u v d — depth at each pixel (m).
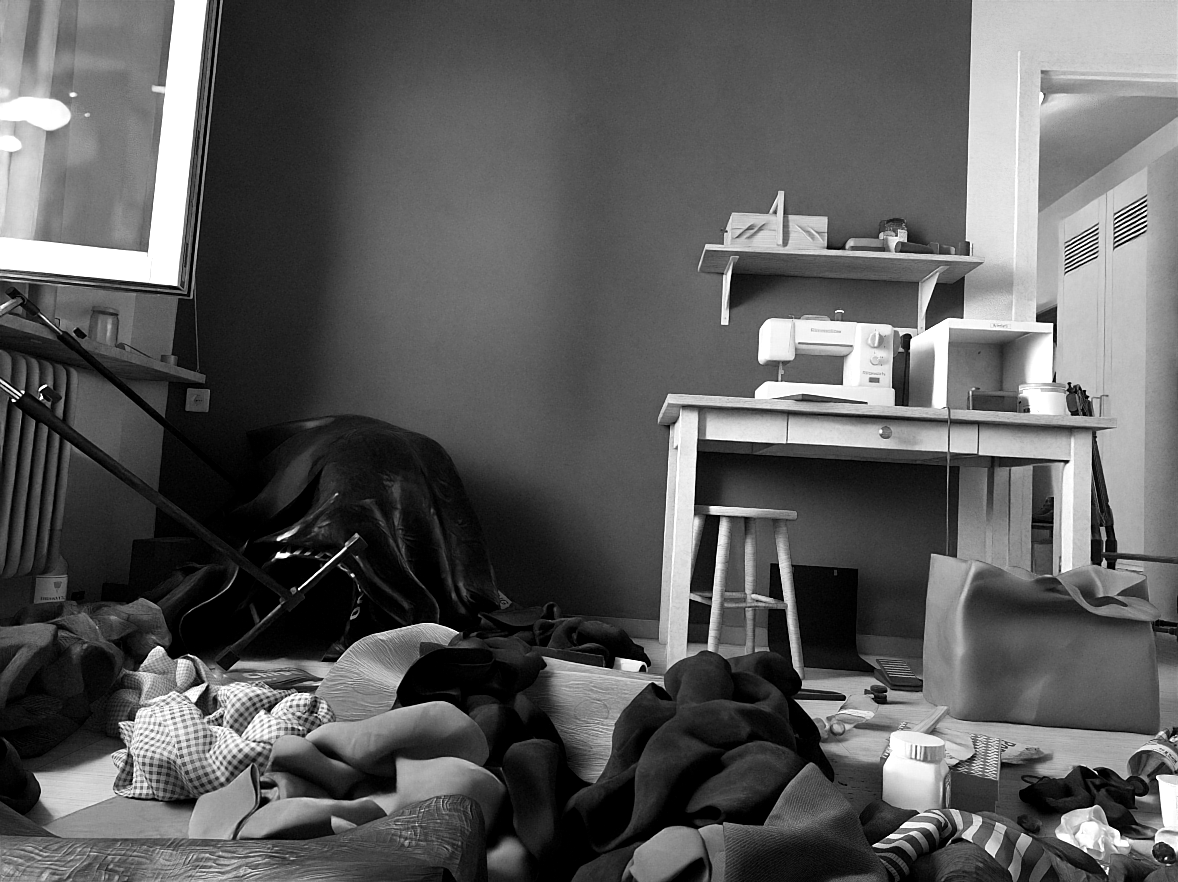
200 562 2.330
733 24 2.769
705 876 0.718
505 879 0.807
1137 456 3.742
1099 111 4.286
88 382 2.574
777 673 1.336
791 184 2.717
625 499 2.660
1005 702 1.772
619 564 2.644
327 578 2.260
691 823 0.877
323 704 1.251
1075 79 2.719
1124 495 3.822
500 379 2.710
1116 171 4.816
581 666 1.641
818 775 0.790
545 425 2.691
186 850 0.665
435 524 2.163
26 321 1.925
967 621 1.796
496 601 2.245
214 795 0.939
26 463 2.096
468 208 2.761
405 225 2.767
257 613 1.894
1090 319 4.190
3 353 2.015
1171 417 3.394
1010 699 1.774
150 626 1.735
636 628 2.610
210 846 0.670
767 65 2.752
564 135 2.766
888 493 2.623
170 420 2.751
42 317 1.966
